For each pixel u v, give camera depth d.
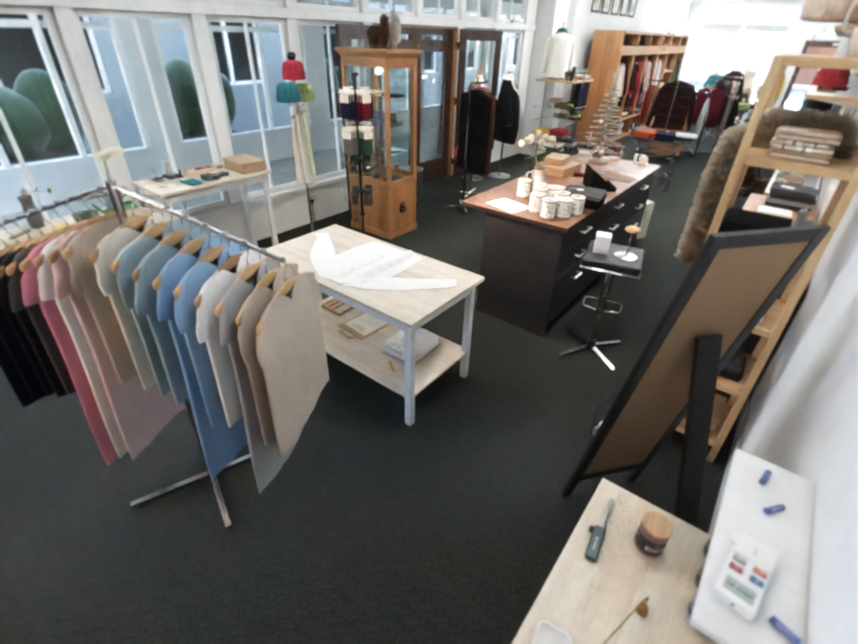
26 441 2.496
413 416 2.664
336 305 3.385
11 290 1.574
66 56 3.209
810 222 2.050
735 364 2.363
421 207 6.002
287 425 1.757
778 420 1.788
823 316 1.792
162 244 1.547
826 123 1.864
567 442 2.608
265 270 1.594
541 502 2.268
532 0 7.478
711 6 13.706
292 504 2.216
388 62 4.156
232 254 1.710
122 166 3.668
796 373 1.832
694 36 14.239
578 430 2.690
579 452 2.548
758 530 0.985
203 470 2.369
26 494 2.219
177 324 1.476
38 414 2.669
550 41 7.297
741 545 0.925
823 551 0.893
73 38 3.169
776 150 1.842
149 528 2.089
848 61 1.580
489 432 2.655
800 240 1.340
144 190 3.605
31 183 3.302
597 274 4.173
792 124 1.917
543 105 8.206
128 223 1.561
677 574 1.260
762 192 6.666
